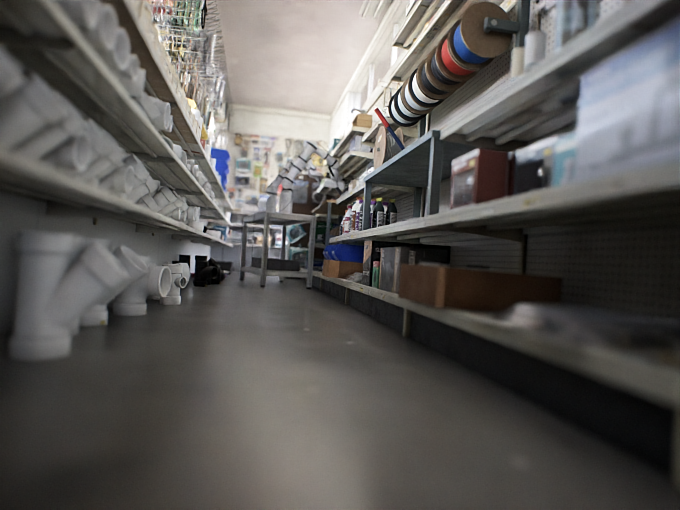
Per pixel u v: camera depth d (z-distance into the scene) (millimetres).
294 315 2307
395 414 892
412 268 1604
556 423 901
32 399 843
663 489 645
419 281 1533
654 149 808
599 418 822
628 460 740
